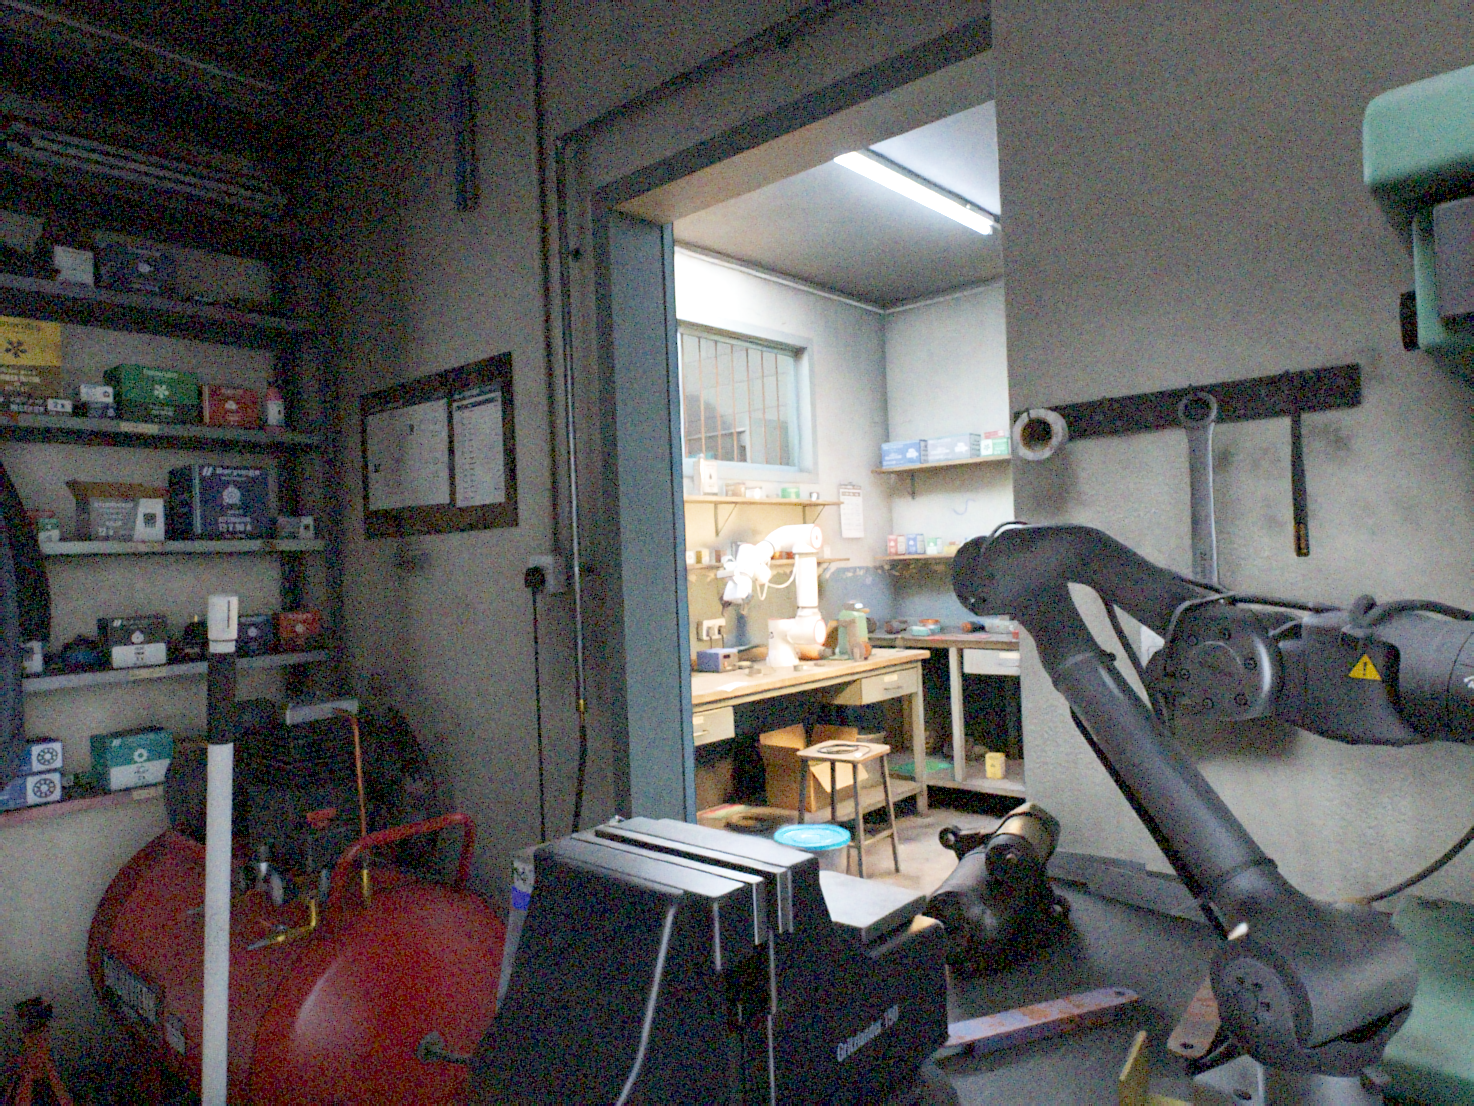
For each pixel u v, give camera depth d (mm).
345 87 2819
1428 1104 619
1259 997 552
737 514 4687
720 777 4524
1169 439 1092
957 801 5017
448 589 2499
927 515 5575
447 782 2519
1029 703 1210
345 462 2861
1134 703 694
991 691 5327
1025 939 922
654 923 477
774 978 524
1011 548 757
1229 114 1045
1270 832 1031
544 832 2150
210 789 1381
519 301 2272
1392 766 957
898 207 4128
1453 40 914
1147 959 867
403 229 2616
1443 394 924
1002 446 5040
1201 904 652
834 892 681
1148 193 1103
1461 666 483
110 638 2435
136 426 2471
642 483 2094
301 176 3020
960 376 5418
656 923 476
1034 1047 722
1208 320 1063
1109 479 1138
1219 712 600
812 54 1688
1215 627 600
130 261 2492
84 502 2446
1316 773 1001
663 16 1933
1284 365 1014
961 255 4832
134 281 2497
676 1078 471
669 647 2136
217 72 2937
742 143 1795
